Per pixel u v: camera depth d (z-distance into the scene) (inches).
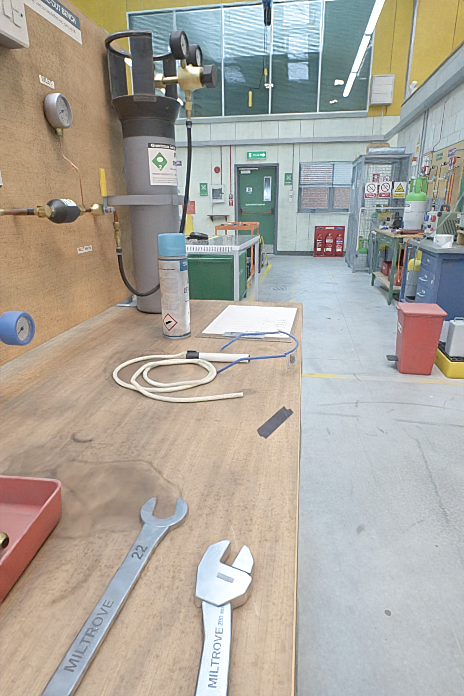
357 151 366.26
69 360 33.06
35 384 28.63
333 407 101.05
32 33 30.16
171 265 35.70
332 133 364.70
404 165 294.84
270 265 340.09
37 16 30.61
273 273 300.26
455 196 183.87
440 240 134.88
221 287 184.57
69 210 31.34
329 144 367.99
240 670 10.86
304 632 47.76
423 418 95.43
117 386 28.20
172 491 17.77
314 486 72.73
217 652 10.95
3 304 28.65
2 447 21.12
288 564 14.09
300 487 72.51
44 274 33.09
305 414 97.80
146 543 14.69
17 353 30.33
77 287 38.10
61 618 12.28
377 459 80.25
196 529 15.66
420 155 254.38
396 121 353.80
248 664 11.00
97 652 11.33
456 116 195.17
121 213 46.55
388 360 123.37
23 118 29.71
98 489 17.93
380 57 340.34
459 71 182.10
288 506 16.82
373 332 159.96
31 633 11.84
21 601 12.82
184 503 16.63
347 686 42.27
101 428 22.87
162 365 31.86
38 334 32.69
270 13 308.19
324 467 77.98
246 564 13.49
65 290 36.17
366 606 50.79
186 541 15.10
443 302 136.50
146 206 43.01
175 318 37.30
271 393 26.96
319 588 53.28
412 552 58.65
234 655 11.23
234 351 34.77
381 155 272.48
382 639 46.86
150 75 38.52
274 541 15.07
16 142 29.12
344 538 61.28
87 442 21.52
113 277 45.34
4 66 27.57
